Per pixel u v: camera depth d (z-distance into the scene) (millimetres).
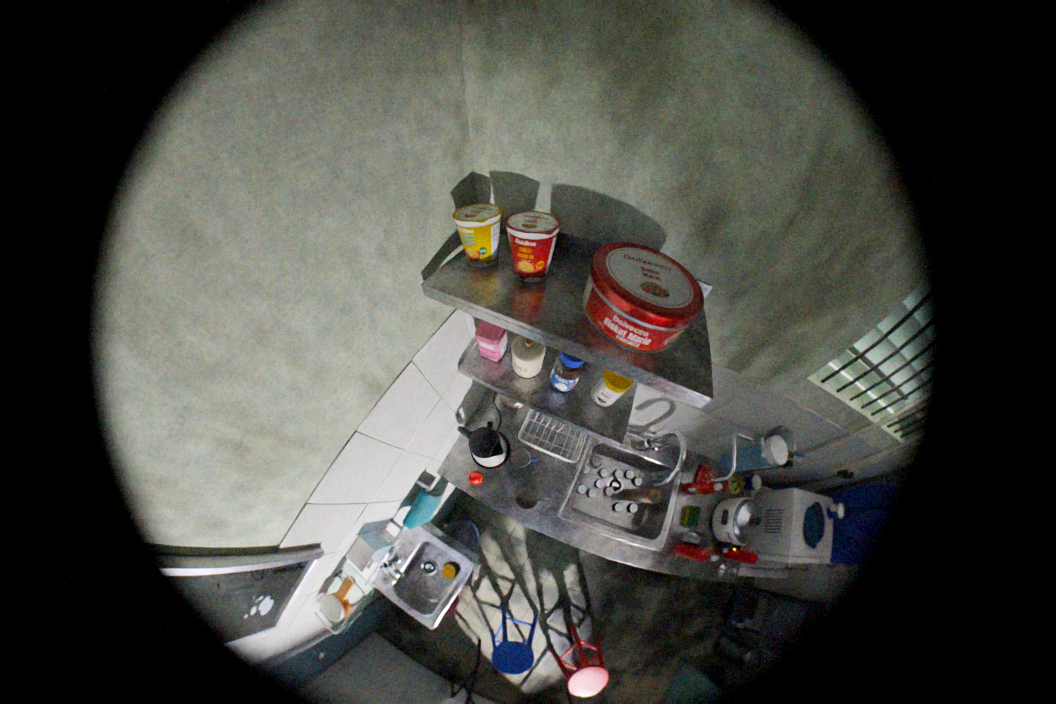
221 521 97
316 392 268
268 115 81
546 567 1075
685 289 259
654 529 657
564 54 173
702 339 299
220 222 92
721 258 287
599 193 333
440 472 828
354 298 292
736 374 416
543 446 901
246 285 140
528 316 334
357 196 227
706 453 759
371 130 191
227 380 135
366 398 378
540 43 168
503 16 141
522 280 387
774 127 103
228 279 119
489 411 1009
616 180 300
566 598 906
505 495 773
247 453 160
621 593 875
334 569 328
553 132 284
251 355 162
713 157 190
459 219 333
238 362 147
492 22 152
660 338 258
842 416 224
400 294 380
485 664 550
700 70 111
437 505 737
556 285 379
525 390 615
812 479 419
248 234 124
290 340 211
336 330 278
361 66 122
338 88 121
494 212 347
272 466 198
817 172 94
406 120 222
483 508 1369
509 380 635
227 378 135
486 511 1355
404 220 319
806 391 294
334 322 271
